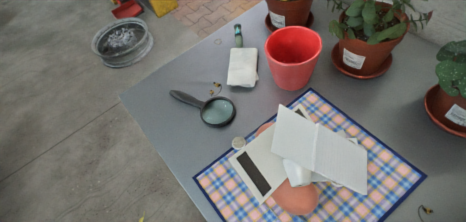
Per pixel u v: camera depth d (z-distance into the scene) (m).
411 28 0.584
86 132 1.719
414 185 0.405
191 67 0.625
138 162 1.536
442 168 0.415
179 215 1.331
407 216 0.386
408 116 0.473
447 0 0.497
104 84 1.944
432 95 0.482
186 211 1.337
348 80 0.536
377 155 0.439
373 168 0.429
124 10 2.450
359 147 0.419
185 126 0.535
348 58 0.505
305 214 0.384
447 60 0.391
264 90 0.555
